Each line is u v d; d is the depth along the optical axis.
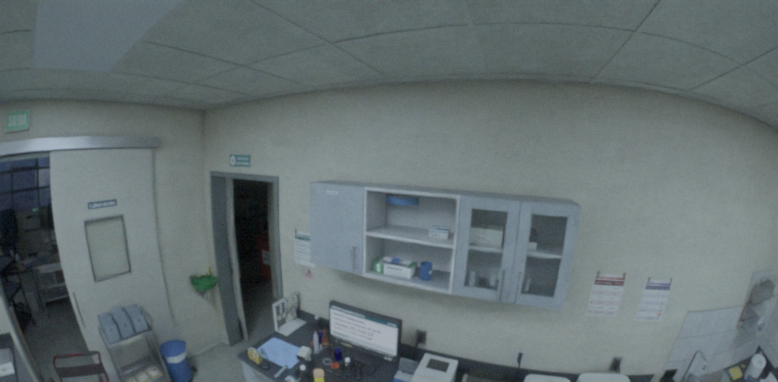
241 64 1.349
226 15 0.792
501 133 1.556
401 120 1.798
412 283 1.562
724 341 0.853
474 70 1.415
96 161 1.617
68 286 1.300
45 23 0.317
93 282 1.560
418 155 1.773
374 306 2.000
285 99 2.184
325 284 2.168
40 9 0.226
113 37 0.696
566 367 1.458
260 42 1.072
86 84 1.137
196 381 2.184
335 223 1.729
